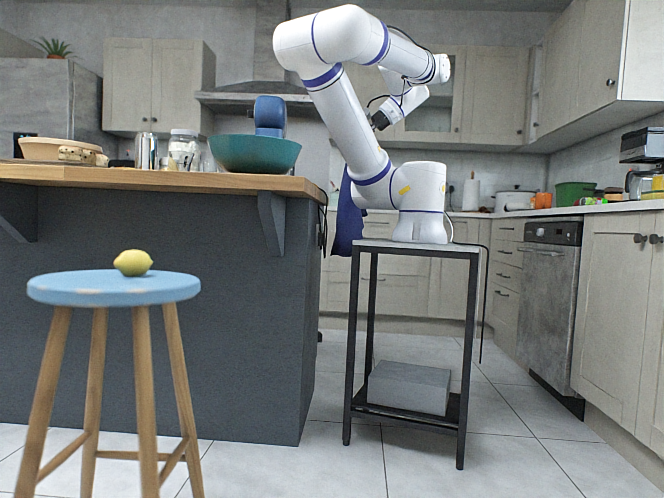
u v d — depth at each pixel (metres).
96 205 1.562
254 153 1.256
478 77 3.347
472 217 3.147
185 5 3.774
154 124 3.532
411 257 3.199
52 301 0.802
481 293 3.175
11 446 1.483
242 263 1.539
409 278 3.203
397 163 3.740
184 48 3.477
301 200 1.511
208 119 3.682
